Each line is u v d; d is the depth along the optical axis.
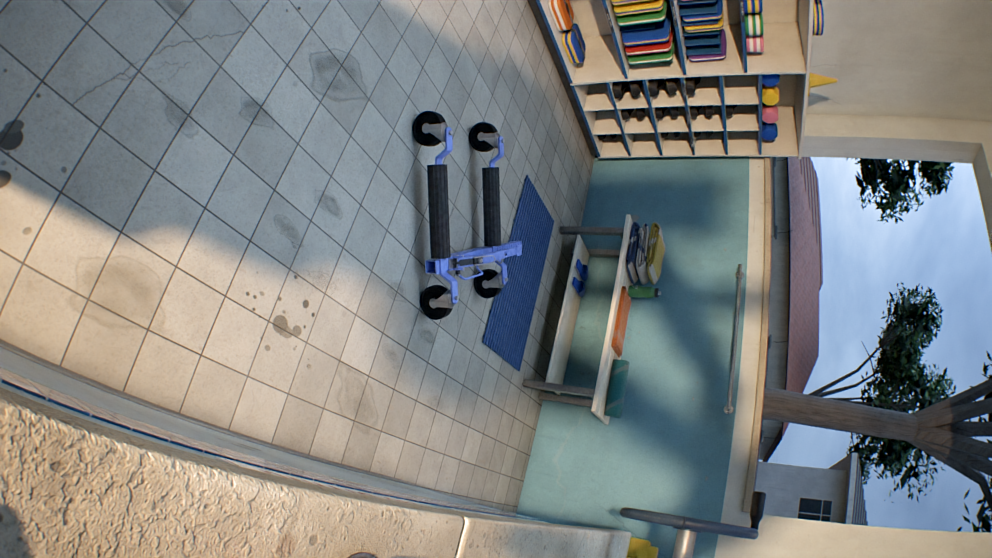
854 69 2.687
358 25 1.451
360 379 1.577
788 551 2.128
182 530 0.224
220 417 1.116
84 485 0.179
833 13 2.411
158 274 0.964
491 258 1.982
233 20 1.062
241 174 1.142
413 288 1.811
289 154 1.272
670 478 2.522
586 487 2.670
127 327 0.902
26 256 0.707
